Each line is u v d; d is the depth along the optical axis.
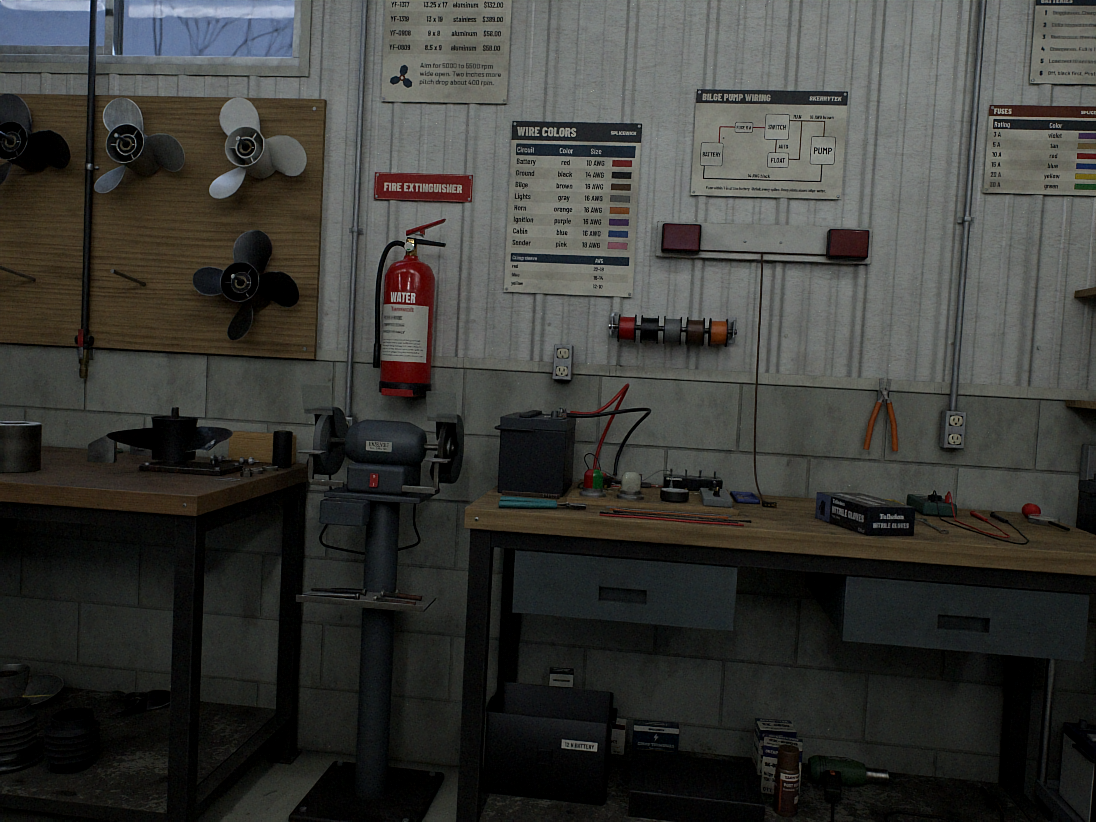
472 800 2.124
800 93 2.535
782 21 2.543
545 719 2.265
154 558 2.836
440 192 2.672
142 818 2.123
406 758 2.759
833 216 2.547
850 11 2.517
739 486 2.604
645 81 2.596
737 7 2.556
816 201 2.551
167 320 2.776
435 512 2.718
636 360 2.632
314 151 2.697
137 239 2.777
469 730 2.118
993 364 2.511
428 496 2.431
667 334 2.520
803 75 2.542
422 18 2.658
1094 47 2.436
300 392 2.755
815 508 2.365
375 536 2.428
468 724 2.118
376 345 2.598
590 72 2.614
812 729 2.607
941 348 2.520
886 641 1.998
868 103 2.519
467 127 2.660
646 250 2.613
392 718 2.762
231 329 2.663
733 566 2.044
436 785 2.568
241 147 2.601
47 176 2.805
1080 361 2.483
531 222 2.643
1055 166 2.461
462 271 2.677
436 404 2.704
